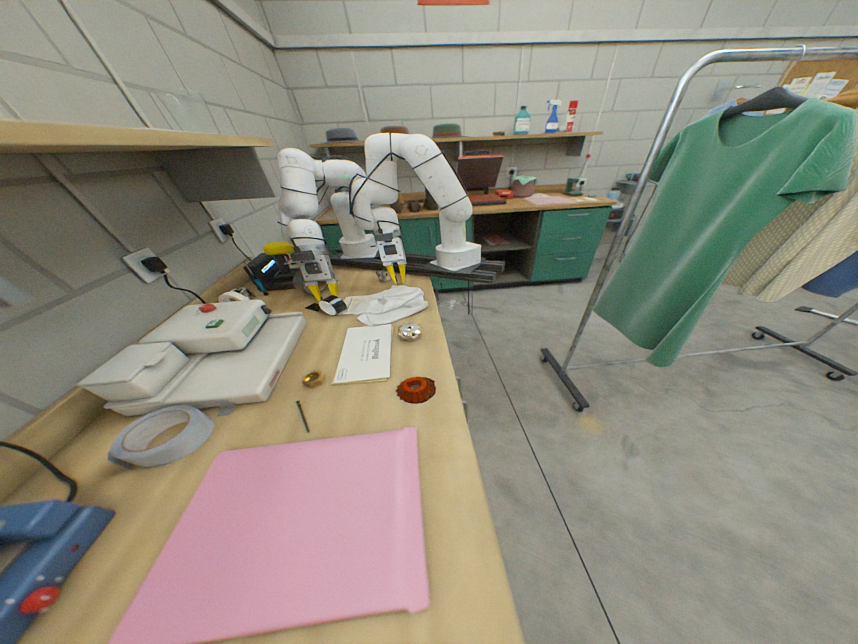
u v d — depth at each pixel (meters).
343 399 0.543
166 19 0.904
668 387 1.542
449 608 0.293
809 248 0.808
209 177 0.823
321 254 0.782
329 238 2.058
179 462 0.445
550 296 2.490
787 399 1.442
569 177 2.521
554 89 2.056
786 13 1.910
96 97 0.647
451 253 0.943
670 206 0.987
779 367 1.637
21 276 0.476
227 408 0.534
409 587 0.302
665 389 1.530
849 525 0.977
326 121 2.031
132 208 0.688
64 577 0.322
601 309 1.435
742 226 0.790
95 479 0.427
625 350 1.822
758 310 2.163
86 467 0.444
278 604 0.291
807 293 2.355
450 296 2.567
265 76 1.581
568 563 0.920
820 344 1.796
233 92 1.224
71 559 0.330
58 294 0.520
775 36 1.967
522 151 2.324
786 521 0.994
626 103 2.170
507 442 1.298
